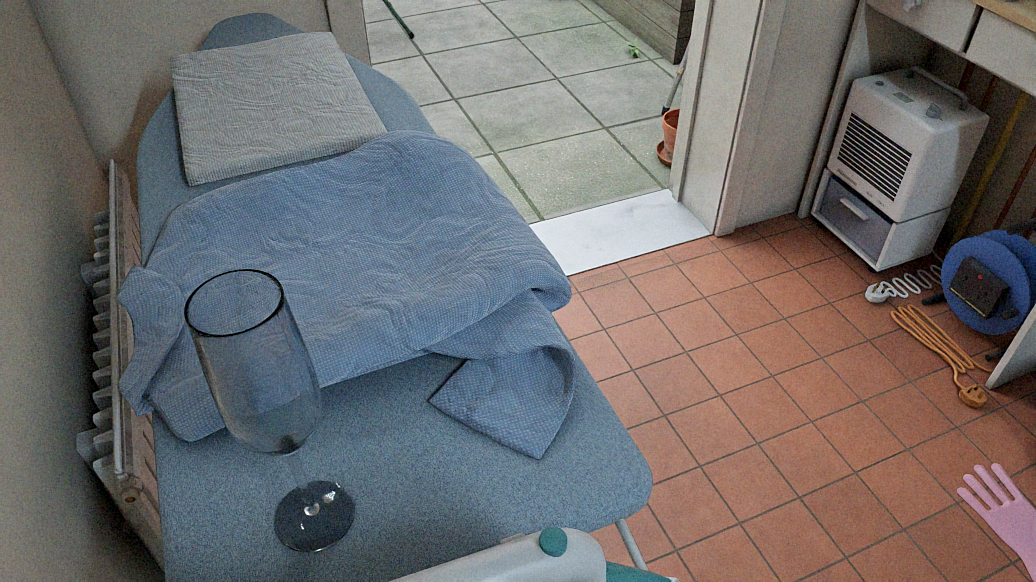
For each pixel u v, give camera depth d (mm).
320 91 987
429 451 582
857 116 1933
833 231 2142
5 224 785
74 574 701
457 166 781
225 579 504
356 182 790
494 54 3057
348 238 746
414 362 649
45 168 994
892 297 1991
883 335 1887
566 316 1942
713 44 1924
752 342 1872
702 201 2184
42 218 922
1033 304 1760
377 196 782
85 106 1280
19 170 881
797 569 1429
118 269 911
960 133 1767
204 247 741
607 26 3256
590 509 545
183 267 724
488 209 750
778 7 1725
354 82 1011
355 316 631
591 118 2675
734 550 1461
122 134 1337
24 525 625
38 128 1011
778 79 1894
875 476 1581
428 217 755
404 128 936
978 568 1423
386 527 533
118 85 1281
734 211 2134
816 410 1713
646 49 3089
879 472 1588
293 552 519
